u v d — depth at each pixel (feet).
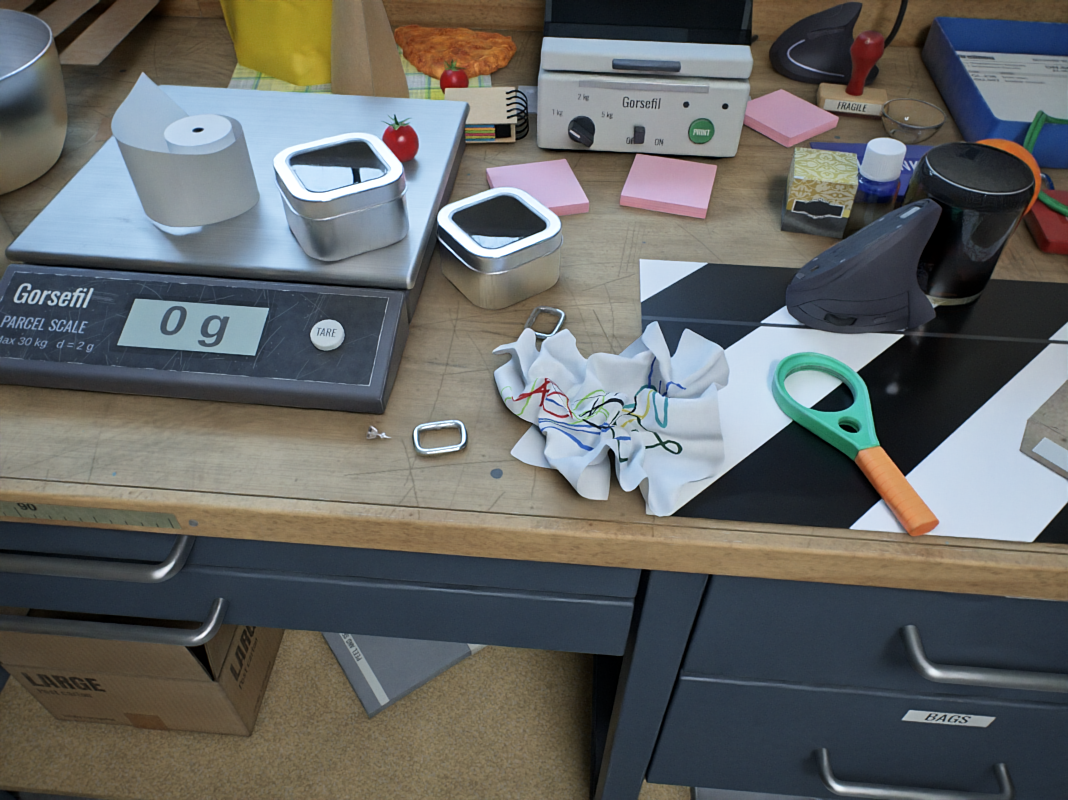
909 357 1.898
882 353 1.907
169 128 1.920
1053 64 2.925
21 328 1.797
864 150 2.482
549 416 1.664
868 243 1.819
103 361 1.752
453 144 2.255
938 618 1.844
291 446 1.700
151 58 3.019
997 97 2.738
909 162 2.432
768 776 2.613
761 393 1.811
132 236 1.930
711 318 1.990
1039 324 1.985
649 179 2.388
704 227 2.276
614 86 2.357
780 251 2.200
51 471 1.648
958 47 3.048
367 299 1.817
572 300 2.045
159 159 1.841
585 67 2.338
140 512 1.619
